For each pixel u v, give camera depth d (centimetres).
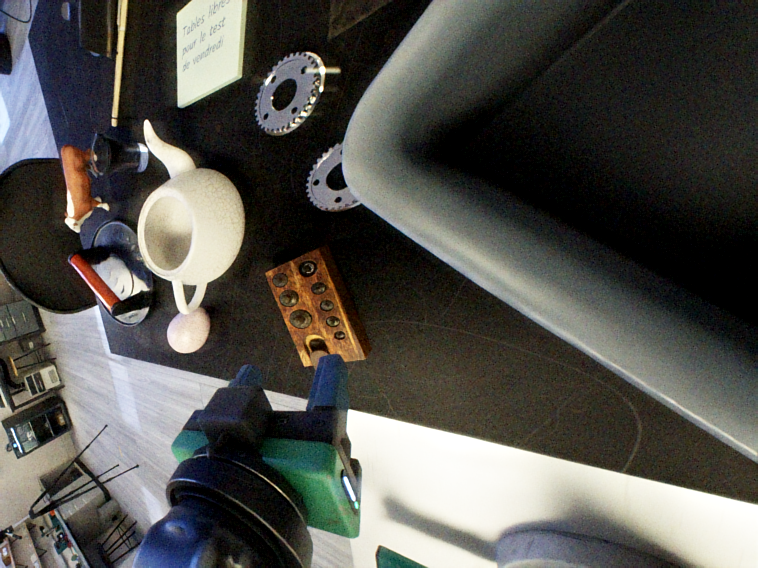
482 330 18.6
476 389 19.8
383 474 40.6
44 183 80.3
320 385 13.9
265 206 26.9
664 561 24.3
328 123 21.2
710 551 22.6
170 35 28.5
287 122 22.3
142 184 39.0
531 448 18.7
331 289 22.9
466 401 20.4
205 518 9.1
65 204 84.2
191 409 165.5
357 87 19.3
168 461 213.2
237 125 26.4
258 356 33.5
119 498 362.2
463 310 19.0
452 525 36.0
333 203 21.8
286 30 21.2
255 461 10.3
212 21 24.4
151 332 49.9
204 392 150.5
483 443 31.0
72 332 285.6
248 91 24.7
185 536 8.9
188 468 10.8
